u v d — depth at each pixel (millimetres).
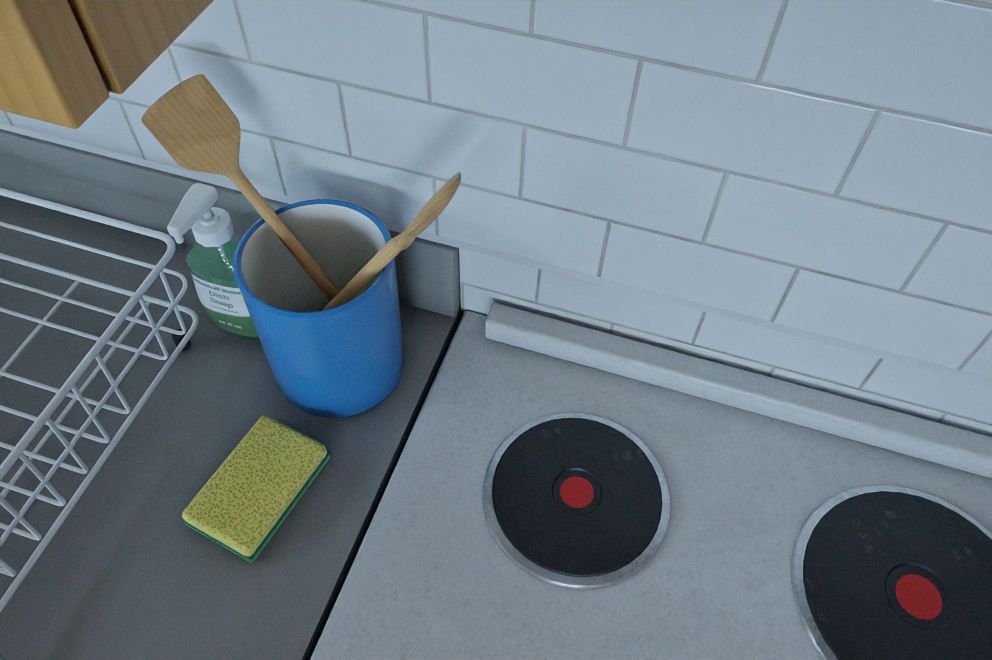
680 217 607
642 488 674
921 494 682
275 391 733
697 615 620
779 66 488
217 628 606
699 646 606
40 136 782
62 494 668
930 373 661
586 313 742
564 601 624
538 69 544
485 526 659
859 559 642
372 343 652
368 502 671
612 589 630
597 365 748
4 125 789
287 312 592
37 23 214
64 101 231
